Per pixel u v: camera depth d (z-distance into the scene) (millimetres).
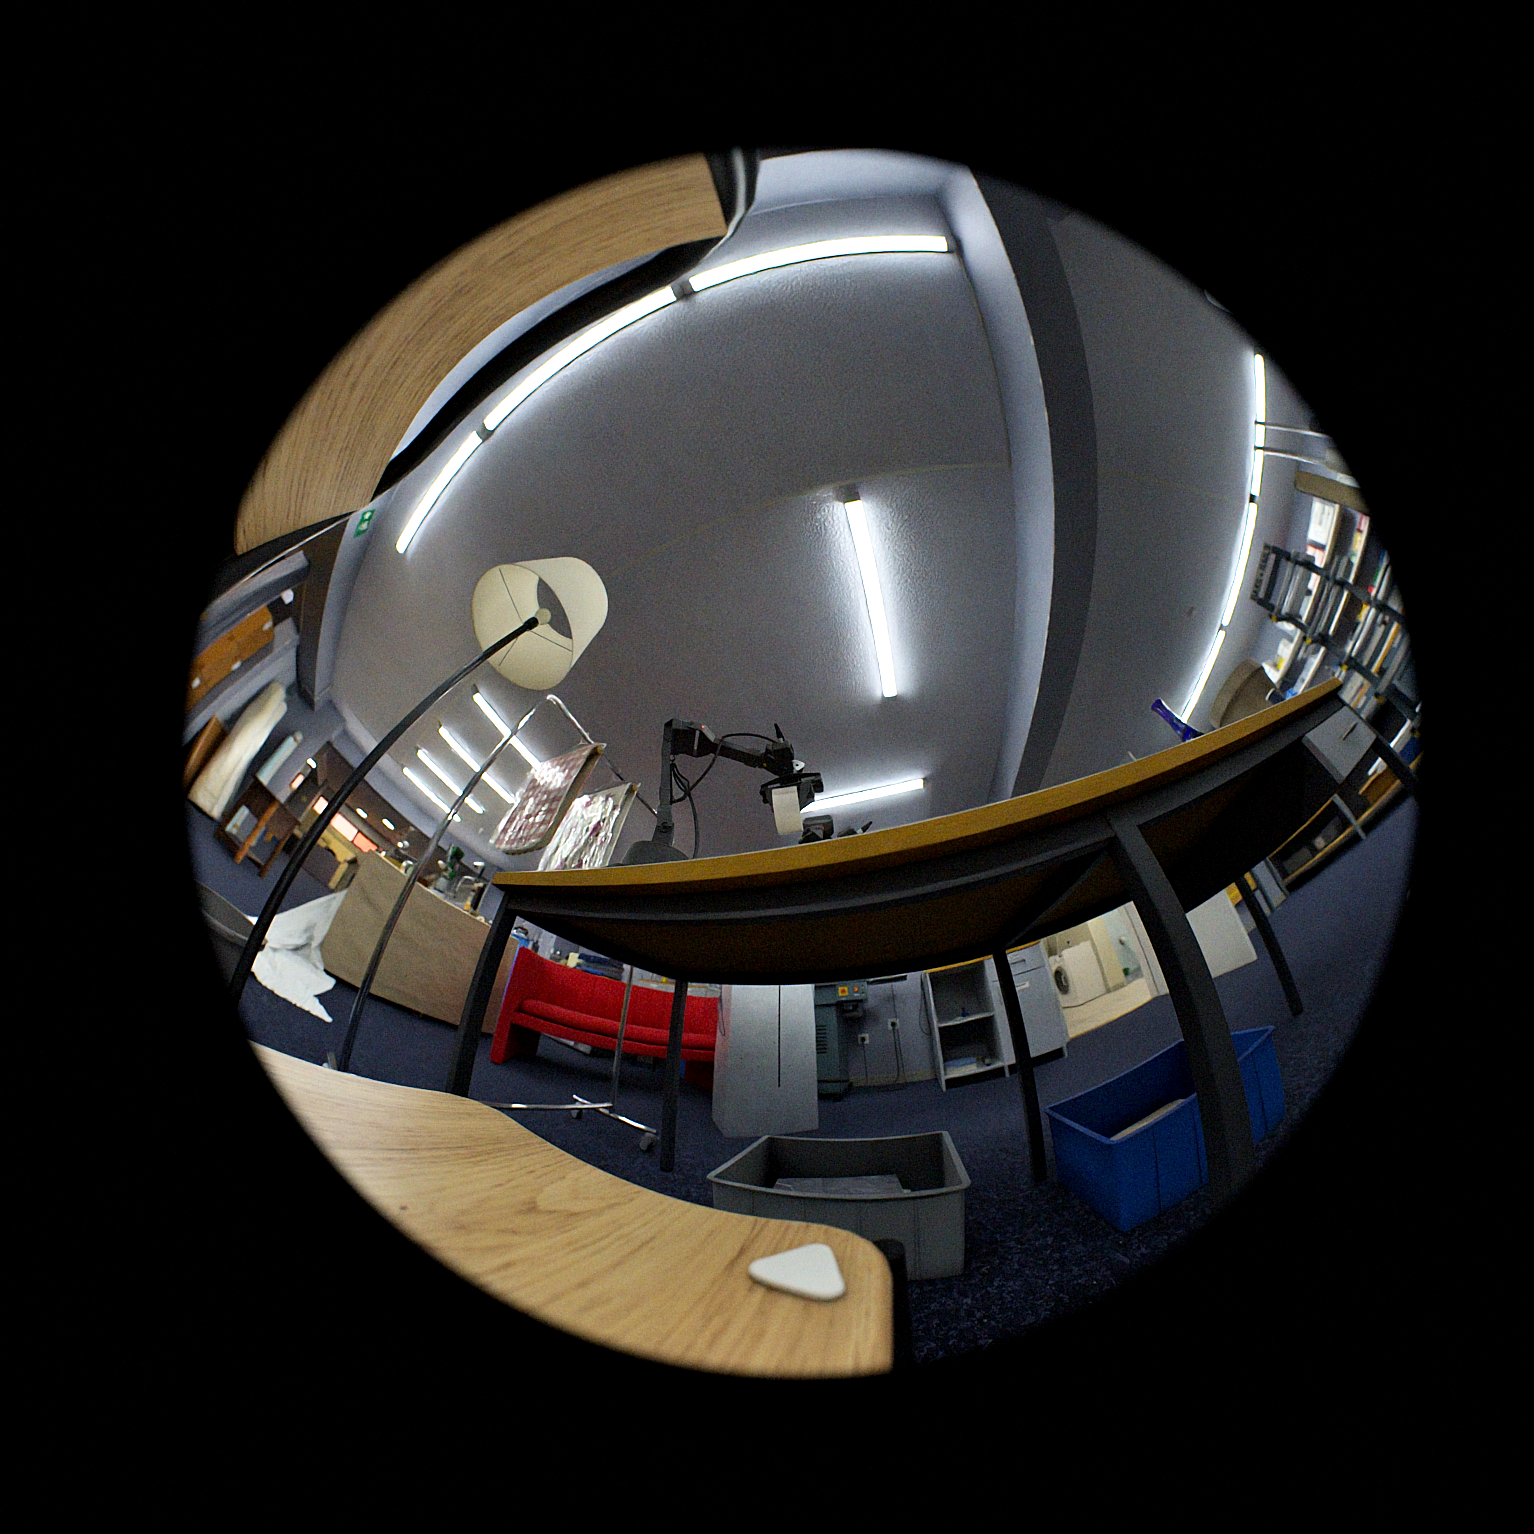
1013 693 1887
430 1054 432
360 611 952
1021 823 287
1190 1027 95
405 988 664
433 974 881
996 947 715
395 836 4048
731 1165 329
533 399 590
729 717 2108
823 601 1573
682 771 2470
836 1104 1233
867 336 594
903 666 1852
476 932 1300
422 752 2189
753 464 1063
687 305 432
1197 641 1412
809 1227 55
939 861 320
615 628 1603
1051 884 419
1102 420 625
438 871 5447
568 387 610
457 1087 168
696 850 593
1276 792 204
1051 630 1298
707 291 388
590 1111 685
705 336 572
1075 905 625
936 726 2188
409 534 781
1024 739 1876
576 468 933
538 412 653
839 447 1010
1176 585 1161
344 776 2488
